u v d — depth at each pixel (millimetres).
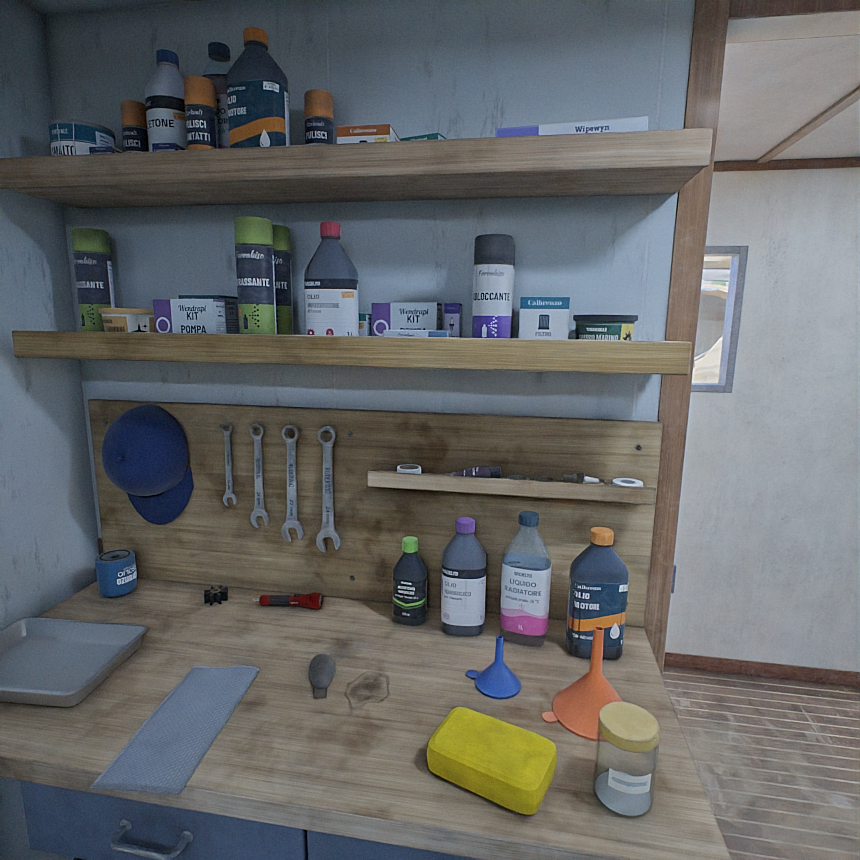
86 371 1248
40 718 840
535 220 1030
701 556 2330
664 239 999
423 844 674
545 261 1040
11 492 1093
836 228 2030
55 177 962
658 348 846
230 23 1058
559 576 1123
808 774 1860
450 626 1072
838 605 2272
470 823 673
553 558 1118
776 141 1823
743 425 2208
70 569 1246
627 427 1047
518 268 1050
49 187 973
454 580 1052
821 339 2105
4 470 1076
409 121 1036
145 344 991
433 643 1050
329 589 1218
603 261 1023
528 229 1035
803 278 2078
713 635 2383
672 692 2268
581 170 824
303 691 909
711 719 2115
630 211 1000
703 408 2222
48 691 849
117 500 1269
